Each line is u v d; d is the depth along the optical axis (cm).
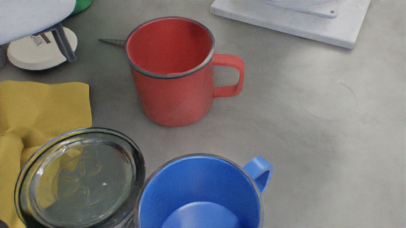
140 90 36.0
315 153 36.7
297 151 36.9
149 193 26.5
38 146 35.8
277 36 47.6
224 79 43.3
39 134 37.0
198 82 34.5
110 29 49.4
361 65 44.0
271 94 41.6
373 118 39.1
